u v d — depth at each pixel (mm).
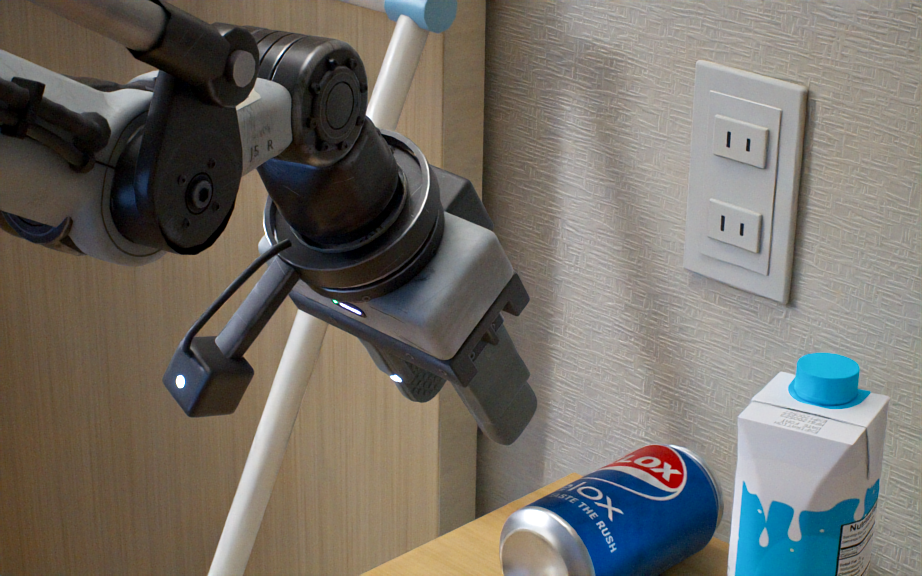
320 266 699
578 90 1034
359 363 1166
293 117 638
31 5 1340
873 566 969
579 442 1110
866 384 942
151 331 1336
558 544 900
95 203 556
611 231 1045
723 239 974
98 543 1480
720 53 954
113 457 1425
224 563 1022
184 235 566
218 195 576
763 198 951
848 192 919
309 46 645
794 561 856
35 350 1472
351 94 659
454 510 1159
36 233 568
